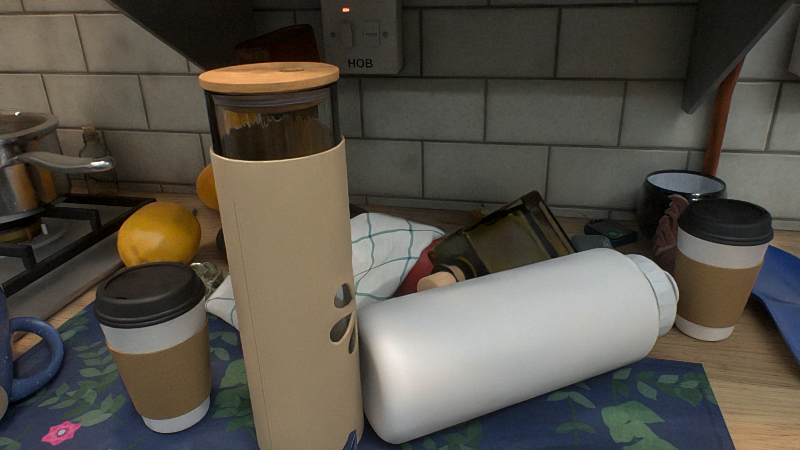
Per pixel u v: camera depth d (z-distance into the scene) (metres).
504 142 0.689
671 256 0.559
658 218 0.591
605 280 0.394
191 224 0.591
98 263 0.608
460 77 0.670
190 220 0.594
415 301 0.366
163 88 0.762
